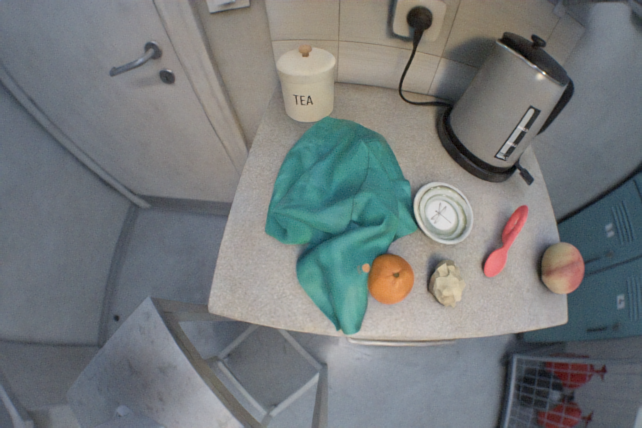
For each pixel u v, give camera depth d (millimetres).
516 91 210
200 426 204
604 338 396
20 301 398
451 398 894
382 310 273
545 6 160
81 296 823
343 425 869
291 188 312
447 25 276
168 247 1230
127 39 299
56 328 597
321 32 336
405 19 264
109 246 1080
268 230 302
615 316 374
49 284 603
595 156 406
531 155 378
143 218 1307
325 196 319
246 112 560
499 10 213
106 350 231
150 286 1132
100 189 974
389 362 999
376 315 271
